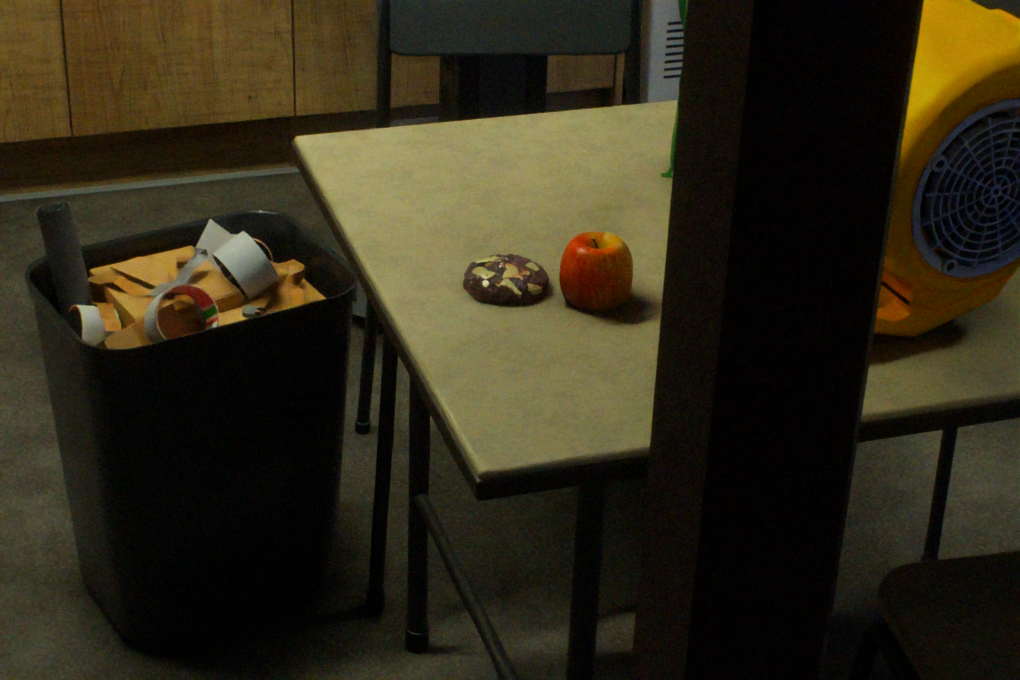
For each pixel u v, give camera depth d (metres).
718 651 1.201
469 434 1.720
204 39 3.696
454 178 2.195
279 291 2.557
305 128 3.927
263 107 3.805
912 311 1.881
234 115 3.794
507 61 3.147
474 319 1.906
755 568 1.176
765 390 1.108
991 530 2.924
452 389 1.787
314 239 2.597
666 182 2.206
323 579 2.699
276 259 2.688
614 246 1.915
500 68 3.150
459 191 2.165
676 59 4.263
